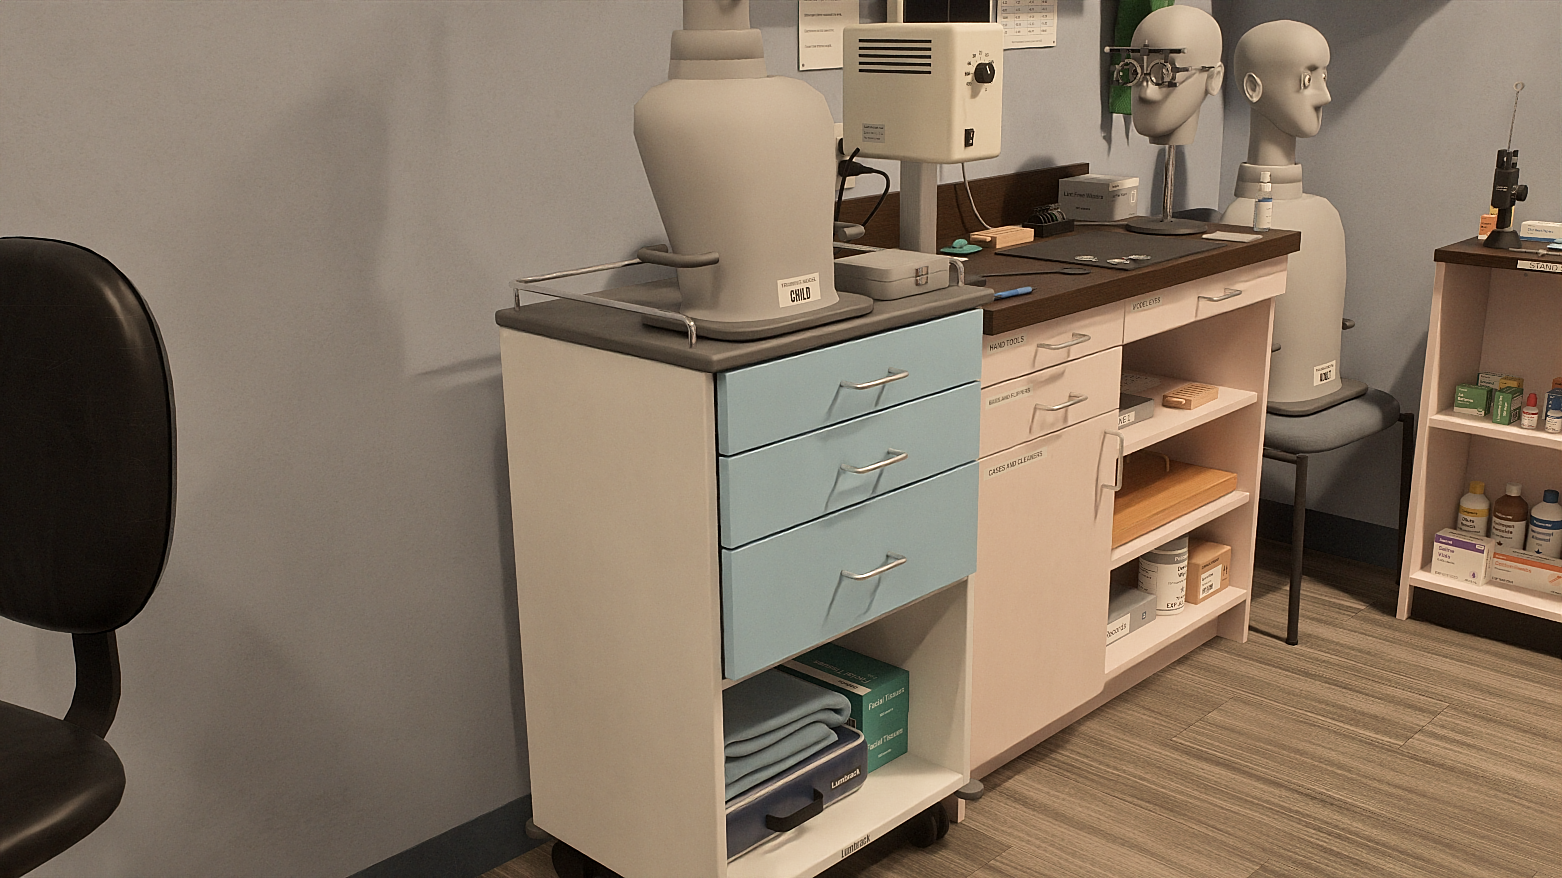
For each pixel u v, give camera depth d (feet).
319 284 6.393
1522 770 8.519
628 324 6.361
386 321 6.663
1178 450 10.262
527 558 6.984
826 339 6.221
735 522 6.046
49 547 4.647
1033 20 9.640
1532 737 8.892
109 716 5.040
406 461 6.879
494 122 6.869
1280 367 10.302
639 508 6.307
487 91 6.811
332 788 6.930
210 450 6.183
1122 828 7.996
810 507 6.363
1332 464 11.663
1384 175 10.898
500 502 7.312
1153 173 11.076
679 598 6.250
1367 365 11.295
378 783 7.111
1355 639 10.270
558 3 6.997
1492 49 10.204
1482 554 10.215
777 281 6.148
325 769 6.883
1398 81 10.684
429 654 7.181
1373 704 9.334
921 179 7.561
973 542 7.293
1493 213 10.246
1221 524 10.154
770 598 6.290
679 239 6.124
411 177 6.614
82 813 4.262
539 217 7.153
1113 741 8.926
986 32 7.243
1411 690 9.512
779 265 6.145
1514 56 10.117
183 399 6.058
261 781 6.654
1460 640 10.227
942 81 7.171
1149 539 9.138
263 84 6.046
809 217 6.235
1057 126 10.080
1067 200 10.025
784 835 7.204
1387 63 10.710
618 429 6.290
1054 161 10.133
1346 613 10.700
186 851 6.455
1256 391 9.760
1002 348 7.404
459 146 6.760
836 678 7.769
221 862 6.588
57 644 5.880
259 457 6.347
